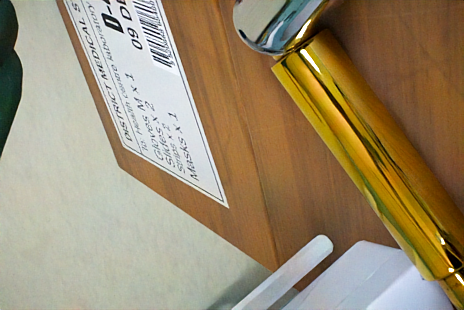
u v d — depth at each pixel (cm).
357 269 35.0
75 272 60.3
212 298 72.6
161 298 67.9
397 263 34.1
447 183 30.5
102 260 61.7
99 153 57.3
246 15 25.7
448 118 28.3
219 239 70.0
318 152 36.1
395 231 30.0
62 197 56.7
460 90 27.1
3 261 55.5
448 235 29.4
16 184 53.7
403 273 33.3
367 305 32.5
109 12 43.8
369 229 36.6
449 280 30.0
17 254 56.0
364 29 29.0
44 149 54.1
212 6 35.7
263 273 76.3
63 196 56.7
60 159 55.3
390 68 29.1
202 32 37.7
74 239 59.0
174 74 42.3
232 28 35.5
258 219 44.8
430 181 29.6
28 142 53.0
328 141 29.9
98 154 57.3
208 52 38.3
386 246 35.7
